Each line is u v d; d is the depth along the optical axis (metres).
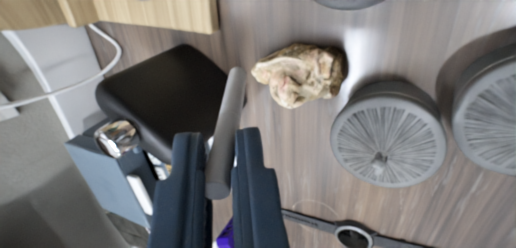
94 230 0.435
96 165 0.314
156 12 0.262
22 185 0.333
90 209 0.422
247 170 0.103
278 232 0.087
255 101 0.290
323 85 0.218
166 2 0.251
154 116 0.214
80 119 0.366
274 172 0.103
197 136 0.117
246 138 0.114
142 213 0.330
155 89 0.229
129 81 0.222
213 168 0.112
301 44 0.223
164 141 0.210
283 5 0.225
